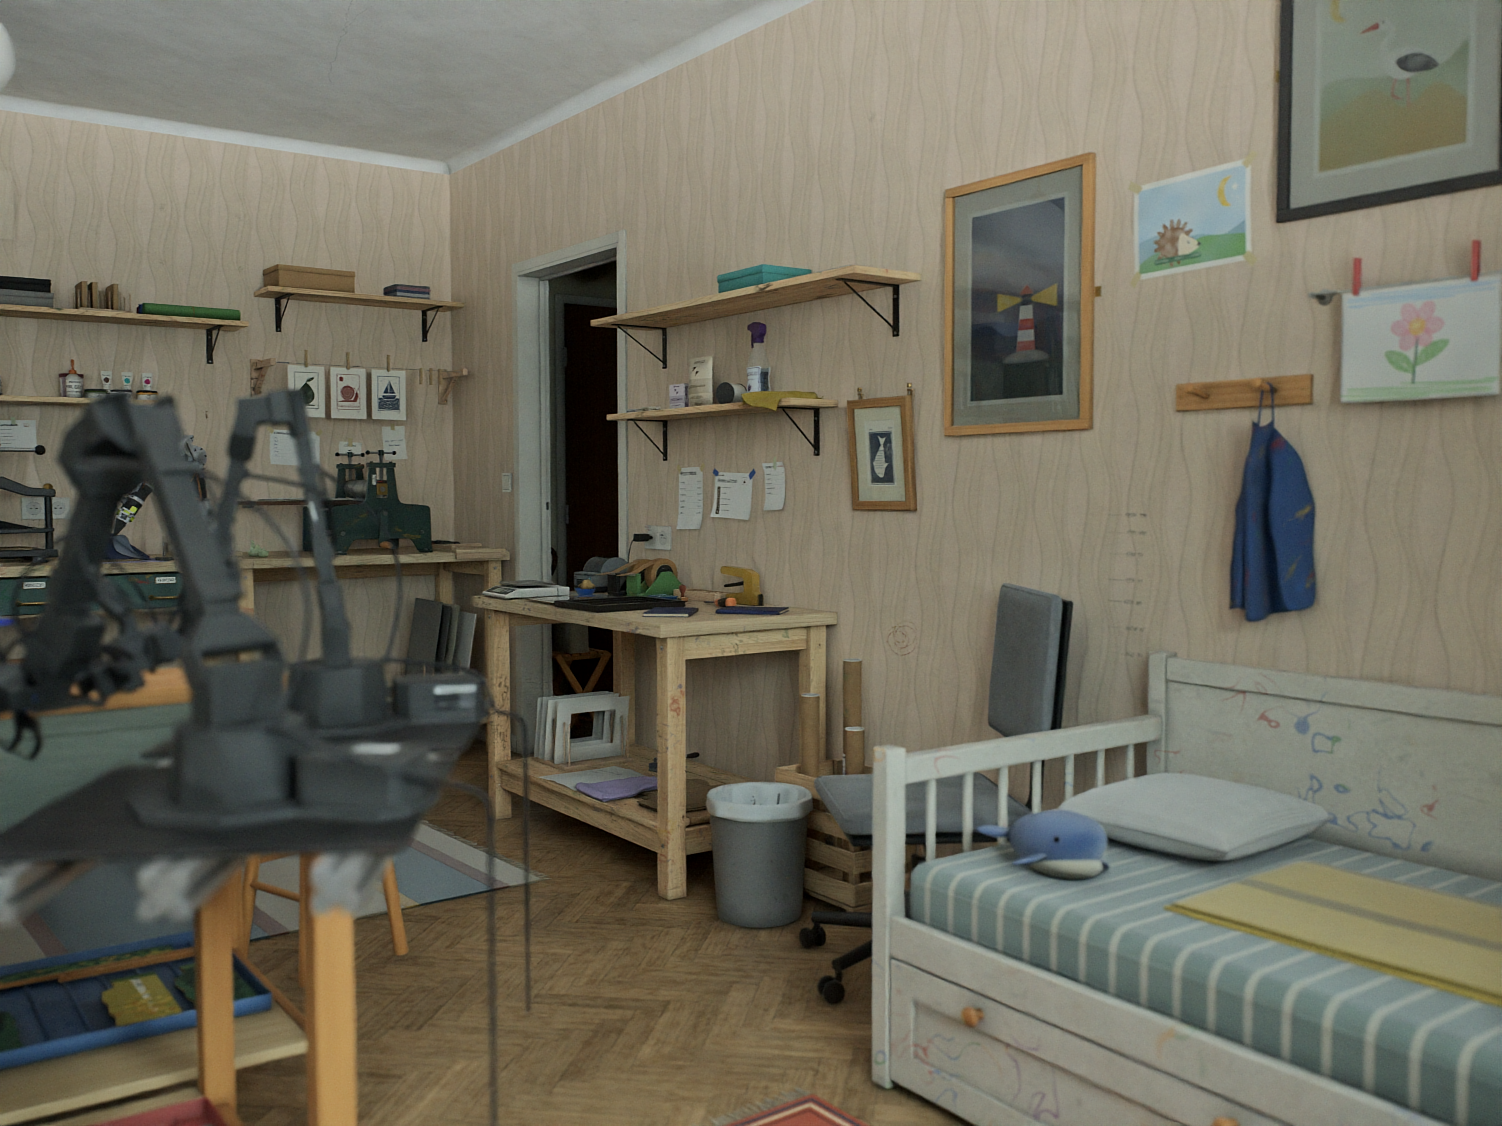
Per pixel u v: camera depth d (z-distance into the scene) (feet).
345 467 18.690
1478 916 6.963
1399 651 8.371
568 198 16.969
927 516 11.804
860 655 12.609
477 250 19.231
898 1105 7.957
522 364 18.234
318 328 18.910
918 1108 7.918
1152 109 9.738
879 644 12.383
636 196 15.624
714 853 11.377
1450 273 8.039
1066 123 10.390
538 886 12.355
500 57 14.989
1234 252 9.224
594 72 15.533
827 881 11.701
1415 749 8.144
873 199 12.248
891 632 12.242
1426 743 8.088
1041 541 10.738
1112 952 6.844
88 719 6.879
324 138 18.437
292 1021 7.578
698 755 14.874
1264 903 7.186
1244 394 9.141
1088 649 10.383
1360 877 7.667
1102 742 9.227
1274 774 8.929
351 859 3.788
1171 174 9.623
